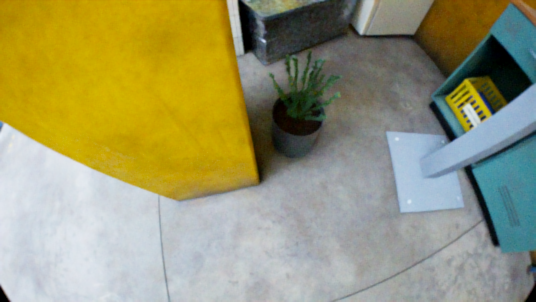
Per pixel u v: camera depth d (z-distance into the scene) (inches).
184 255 28.77
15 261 23.59
